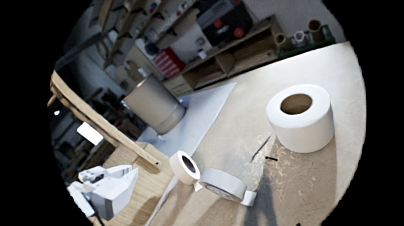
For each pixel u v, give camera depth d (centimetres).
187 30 237.3
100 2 232.0
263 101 57.9
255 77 76.4
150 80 84.2
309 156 32.1
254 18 179.5
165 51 241.5
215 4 150.6
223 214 34.6
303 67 57.1
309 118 27.8
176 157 45.2
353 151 25.6
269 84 63.8
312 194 26.0
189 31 237.3
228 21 158.8
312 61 56.0
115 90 593.3
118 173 20.7
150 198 49.3
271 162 37.3
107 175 18.5
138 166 48.2
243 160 43.5
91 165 194.3
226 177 30.4
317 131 28.0
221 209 36.0
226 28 166.3
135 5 208.9
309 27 84.7
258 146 43.8
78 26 358.1
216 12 157.1
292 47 109.6
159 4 197.2
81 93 978.1
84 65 553.5
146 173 49.8
